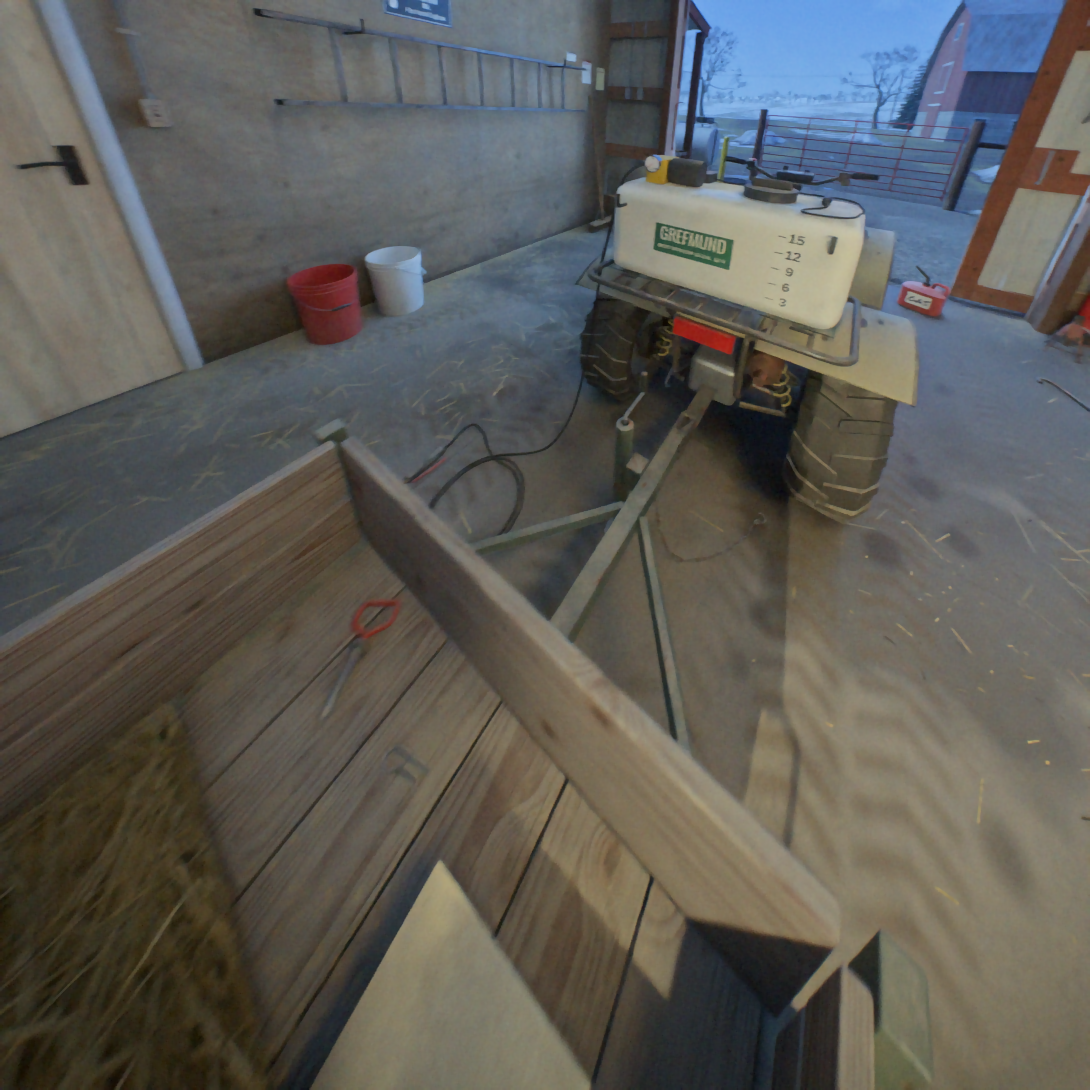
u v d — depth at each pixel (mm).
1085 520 1402
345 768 560
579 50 3645
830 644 1029
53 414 1532
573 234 4045
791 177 2197
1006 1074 574
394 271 2277
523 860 499
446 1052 376
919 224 5316
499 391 1835
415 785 548
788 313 995
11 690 473
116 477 1336
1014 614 1118
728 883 392
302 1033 402
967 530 1341
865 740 874
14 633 474
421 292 2499
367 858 495
